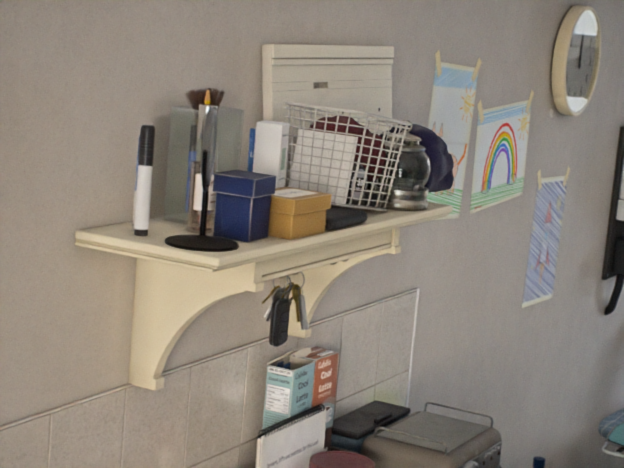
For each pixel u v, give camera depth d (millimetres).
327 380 2288
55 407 1782
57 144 1708
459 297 2919
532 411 3451
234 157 2066
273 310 1979
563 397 3654
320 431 2263
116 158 1816
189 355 2043
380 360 2607
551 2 3122
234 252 1711
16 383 1711
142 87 1841
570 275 3546
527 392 3395
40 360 1745
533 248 3270
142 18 1818
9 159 1637
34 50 1645
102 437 1872
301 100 2160
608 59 3542
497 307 3124
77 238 1763
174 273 1863
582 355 3743
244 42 2041
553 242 3388
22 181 1663
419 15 2540
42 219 1706
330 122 2009
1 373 1684
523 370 3344
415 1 2517
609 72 3565
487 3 2806
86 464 1850
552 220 3357
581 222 3557
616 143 3713
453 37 2687
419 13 2539
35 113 1664
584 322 3713
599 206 3669
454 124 2754
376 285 2559
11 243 1663
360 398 2557
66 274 1763
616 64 3606
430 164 2242
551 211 3340
